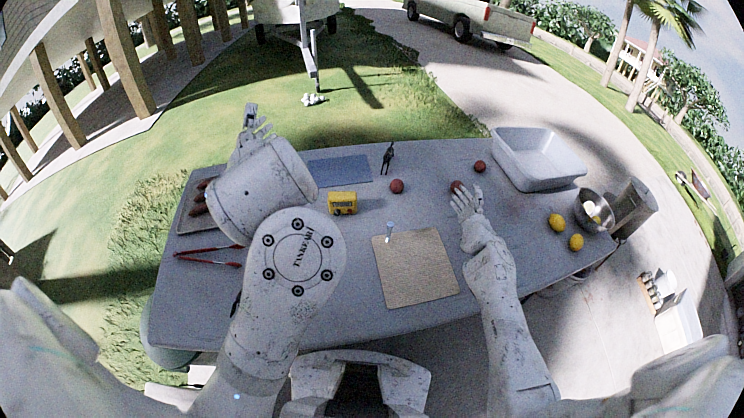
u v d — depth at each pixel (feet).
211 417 0.553
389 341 3.846
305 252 0.616
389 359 2.779
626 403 0.204
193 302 1.825
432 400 3.163
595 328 3.601
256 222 0.660
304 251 0.614
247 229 0.655
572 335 3.612
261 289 0.594
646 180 7.476
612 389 2.543
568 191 2.902
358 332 1.795
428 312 1.905
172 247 2.167
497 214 2.585
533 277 2.079
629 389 0.238
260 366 0.608
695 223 5.576
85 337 0.241
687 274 3.823
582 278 3.243
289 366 0.695
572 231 2.441
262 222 0.621
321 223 0.628
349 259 2.210
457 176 2.955
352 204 2.398
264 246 0.593
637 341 3.068
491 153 3.316
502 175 3.017
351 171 2.927
